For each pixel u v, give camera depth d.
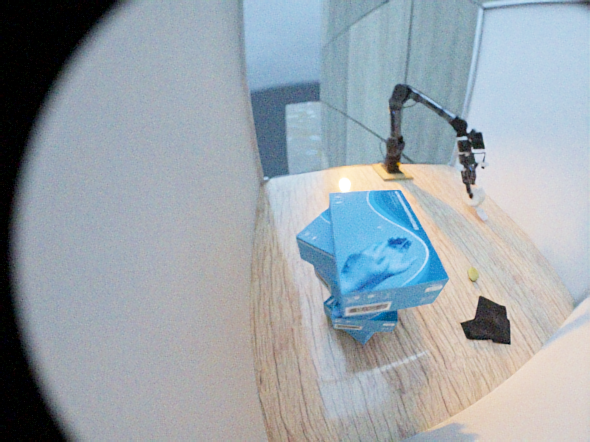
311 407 0.320
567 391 0.104
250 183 0.674
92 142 0.050
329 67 5.611
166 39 0.086
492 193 0.872
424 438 0.238
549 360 0.240
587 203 0.379
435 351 0.409
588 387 0.077
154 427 0.067
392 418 0.309
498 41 0.417
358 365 0.390
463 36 1.015
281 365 0.377
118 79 0.052
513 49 0.383
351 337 0.433
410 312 0.479
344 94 4.869
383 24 1.953
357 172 0.947
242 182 0.567
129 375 0.071
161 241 0.166
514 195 0.736
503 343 0.401
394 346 0.420
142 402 0.070
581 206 0.408
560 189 0.486
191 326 0.196
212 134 0.320
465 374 0.364
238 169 0.526
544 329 0.413
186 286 0.209
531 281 0.539
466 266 0.580
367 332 0.388
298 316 0.461
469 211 0.784
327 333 0.437
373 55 2.686
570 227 0.475
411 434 0.281
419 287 0.210
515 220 0.764
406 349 0.415
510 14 0.272
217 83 0.296
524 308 0.470
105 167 0.071
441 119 1.917
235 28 0.302
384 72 2.614
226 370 0.246
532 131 0.522
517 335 0.414
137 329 0.100
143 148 0.120
